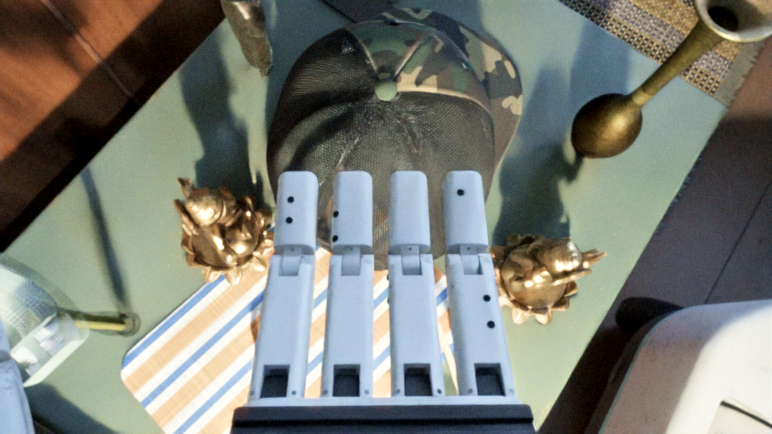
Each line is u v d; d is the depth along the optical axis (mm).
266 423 123
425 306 159
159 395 394
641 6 1093
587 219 449
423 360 148
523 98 474
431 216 368
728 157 1022
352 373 155
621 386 671
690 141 472
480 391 143
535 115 471
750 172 1016
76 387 394
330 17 485
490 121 361
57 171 583
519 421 124
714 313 610
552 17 498
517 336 420
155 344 403
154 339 404
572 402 891
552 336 422
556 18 497
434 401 131
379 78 326
